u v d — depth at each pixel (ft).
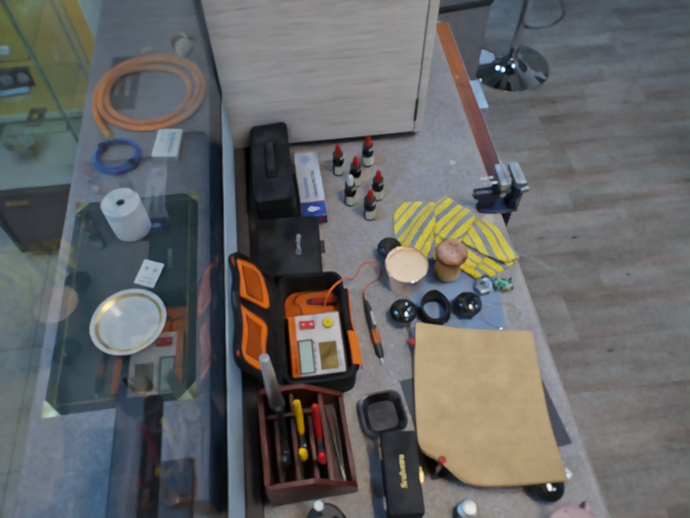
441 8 7.395
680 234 7.910
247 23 3.432
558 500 2.879
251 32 3.483
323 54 3.670
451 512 2.932
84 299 3.634
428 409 3.209
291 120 4.079
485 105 5.184
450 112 4.547
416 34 3.638
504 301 3.602
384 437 2.930
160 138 4.339
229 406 2.729
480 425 3.158
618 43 10.196
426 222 3.825
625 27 10.441
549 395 3.263
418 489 2.792
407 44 3.689
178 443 3.137
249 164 4.264
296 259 3.608
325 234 3.902
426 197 4.072
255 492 2.916
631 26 10.455
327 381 3.125
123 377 2.372
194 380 3.328
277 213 3.794
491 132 9.031
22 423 6.560
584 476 3.023
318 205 3.909
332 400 3.182
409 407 3.232
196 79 4.731
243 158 4.185
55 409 3.244
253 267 3.294
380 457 2.981
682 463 6.246
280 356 3.185
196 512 2.945
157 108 4.605
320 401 3.047
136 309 3.571
